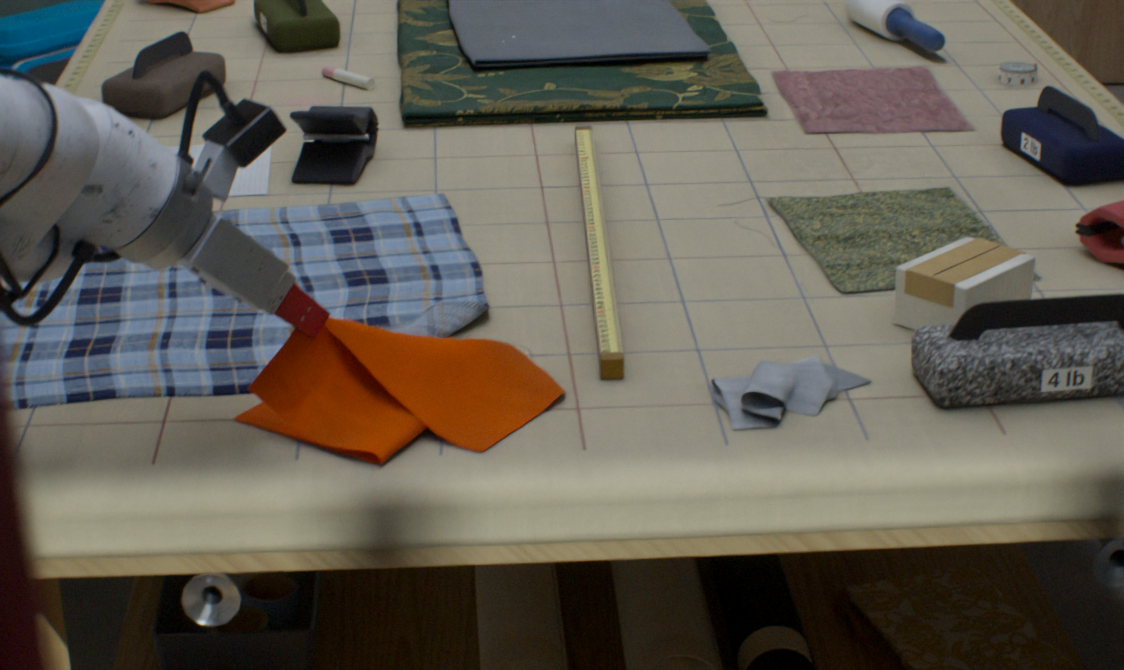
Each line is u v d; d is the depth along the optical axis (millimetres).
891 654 2289
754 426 1508
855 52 2466
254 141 1412
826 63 2421
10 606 250
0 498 247
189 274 1801
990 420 1517
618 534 1444
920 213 1927
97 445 1489
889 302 1731
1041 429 1501
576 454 1471
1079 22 5434
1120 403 1541
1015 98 2287
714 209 1949
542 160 2088
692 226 1906
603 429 1509
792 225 1894
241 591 2376
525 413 1527
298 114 2006
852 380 1585
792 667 2156
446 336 1658
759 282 1775
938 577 2409
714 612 2412
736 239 1873
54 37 4916
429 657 2325
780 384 1533
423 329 1641
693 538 1452
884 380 1585
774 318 1701
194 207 1386
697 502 1437
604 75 2319
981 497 1450
